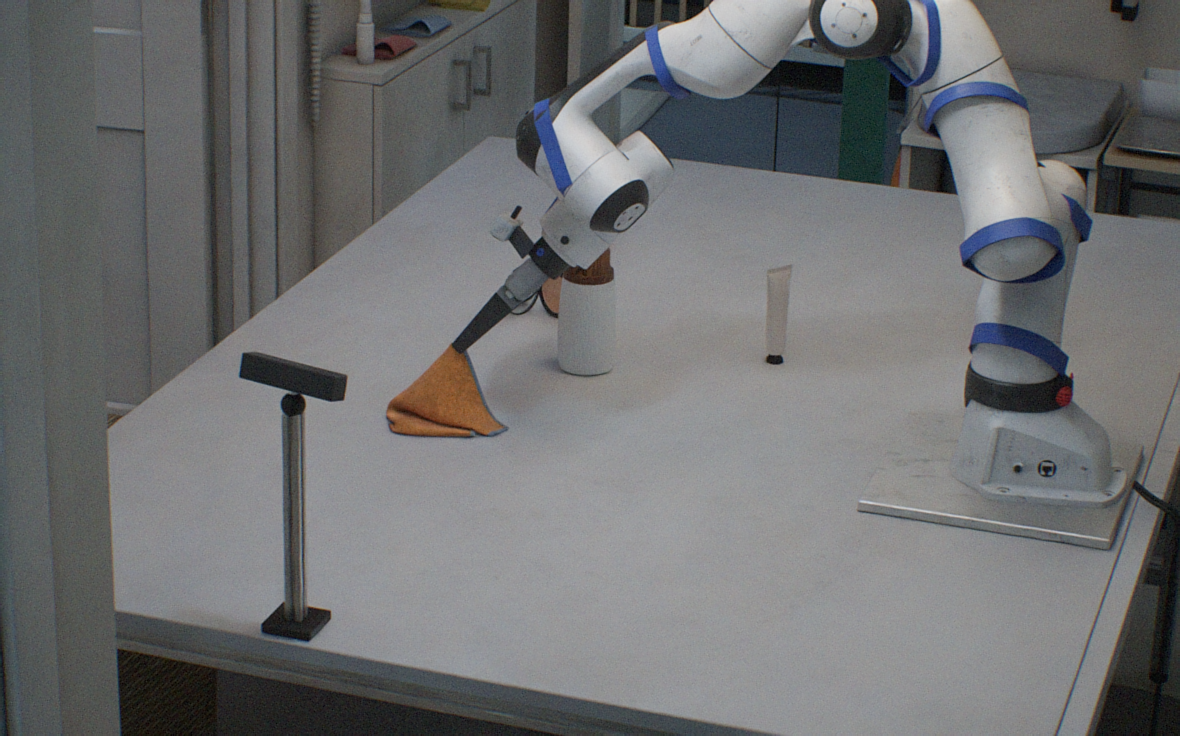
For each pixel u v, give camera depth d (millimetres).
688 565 3178
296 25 4885
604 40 6186
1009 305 3311
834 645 2997
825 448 3516
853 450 3513
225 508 3288
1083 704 2888
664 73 3324
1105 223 4428
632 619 3043
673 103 8011
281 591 3082
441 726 4474
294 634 2971
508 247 4225
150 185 4961
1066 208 3272
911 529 3289
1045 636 3030
